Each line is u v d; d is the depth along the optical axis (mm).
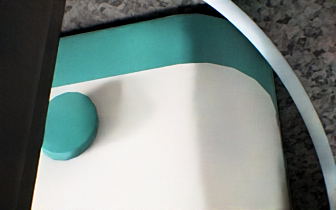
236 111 337
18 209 57
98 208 323
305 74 407
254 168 328
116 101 342
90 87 349
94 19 379
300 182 465
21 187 58
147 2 373
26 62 62
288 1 374
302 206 480
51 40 67
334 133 437
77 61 357
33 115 62
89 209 324
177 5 375
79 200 325
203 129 328
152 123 333
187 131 328
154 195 320
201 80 340
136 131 333
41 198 328
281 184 348
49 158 335
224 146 326
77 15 377
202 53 348
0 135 56
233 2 374
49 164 333
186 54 348
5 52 60
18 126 58
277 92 415
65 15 377
